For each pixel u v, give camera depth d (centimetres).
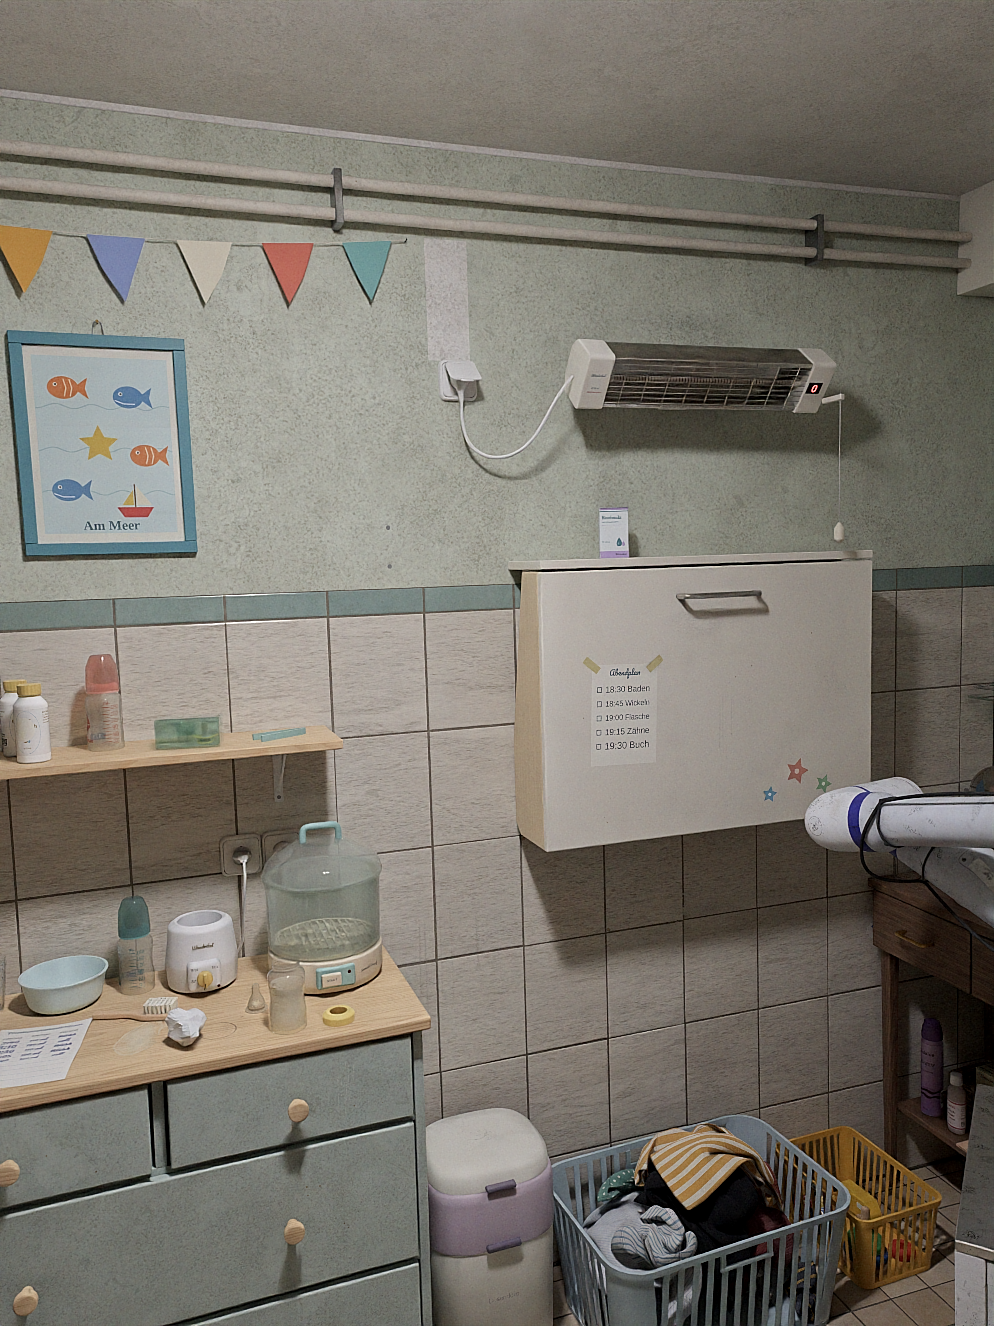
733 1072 252.4
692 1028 247.4
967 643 265.2
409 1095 179.4
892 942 253.6
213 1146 168.7
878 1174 270.0
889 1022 260.8
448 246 211.5
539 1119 235.7
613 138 209.8
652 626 213.4
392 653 214.8
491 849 226.1
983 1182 157.8
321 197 202.4
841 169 231.5
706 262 231.3
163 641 199.5
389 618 214.0
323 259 203.5
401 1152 179.8
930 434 255.7
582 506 226.4
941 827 177.2
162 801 202.0
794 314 240.0
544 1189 204.3
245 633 204.5
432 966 223.8
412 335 210.6
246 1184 171.1
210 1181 169.1
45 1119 159.7
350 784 214.2
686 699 217.5
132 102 188.6
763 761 225.2
